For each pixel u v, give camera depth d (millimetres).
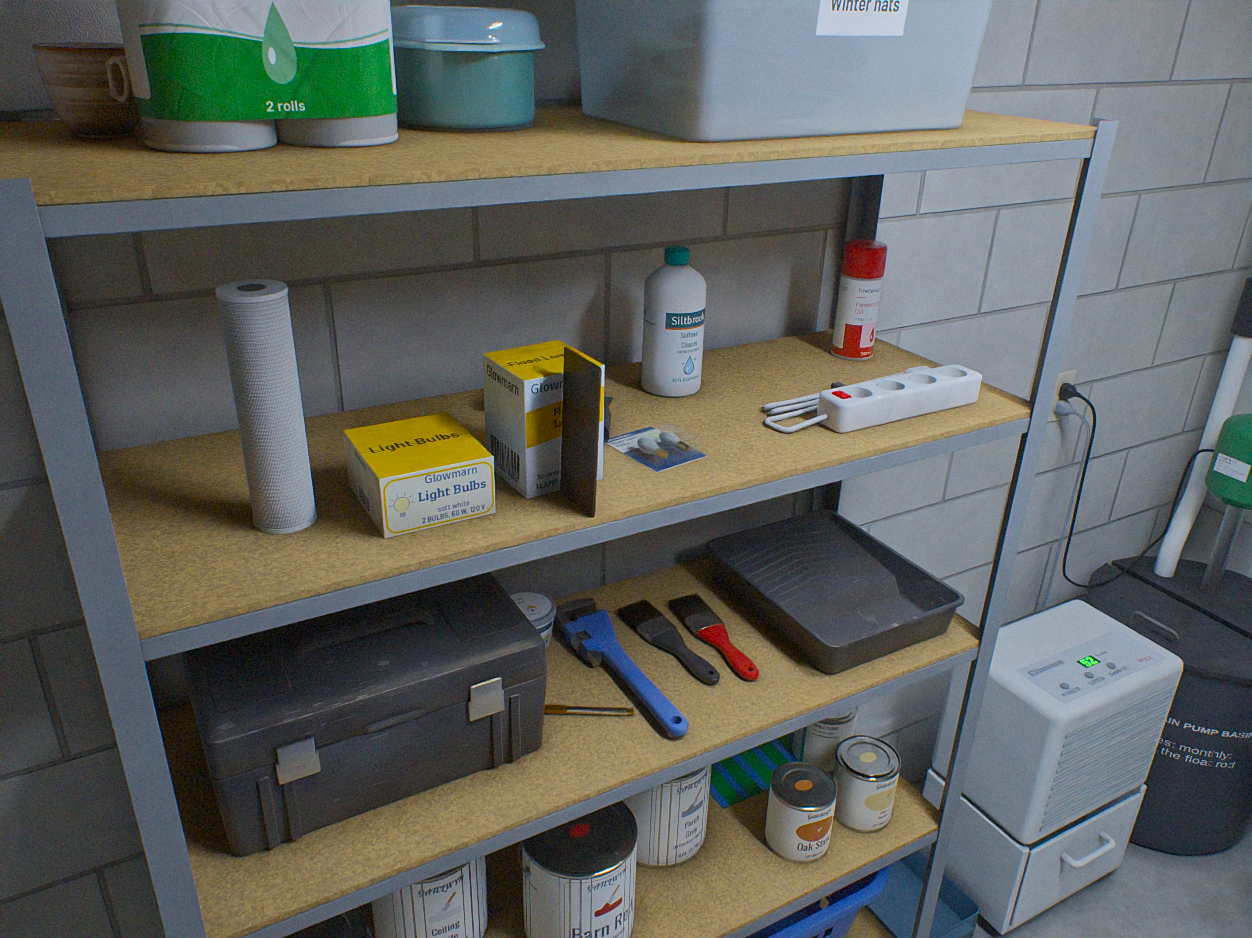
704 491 1115
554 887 1370
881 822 1681
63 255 1085
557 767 1258
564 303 1419
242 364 924
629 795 1256
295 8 844
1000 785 1934
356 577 934
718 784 1775
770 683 1423
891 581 1639
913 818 1717
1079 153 1199
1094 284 2018
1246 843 2307
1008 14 1620
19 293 701
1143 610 2213
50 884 1380
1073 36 1712
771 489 1164
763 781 1785
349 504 1063
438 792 1214
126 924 1468
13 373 1106
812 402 1334
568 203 1360
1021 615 2391
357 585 938
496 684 1187
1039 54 1689
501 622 1230
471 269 1328
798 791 1603
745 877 1592
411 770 1186
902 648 1504
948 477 2032
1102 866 2127
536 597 1493
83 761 1331
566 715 1348
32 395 731
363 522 1028
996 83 1667
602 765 1263
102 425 1174
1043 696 1824
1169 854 2270
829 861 1626
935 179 1684
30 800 1316
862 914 1976
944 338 1856
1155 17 1795
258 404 940
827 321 1690
